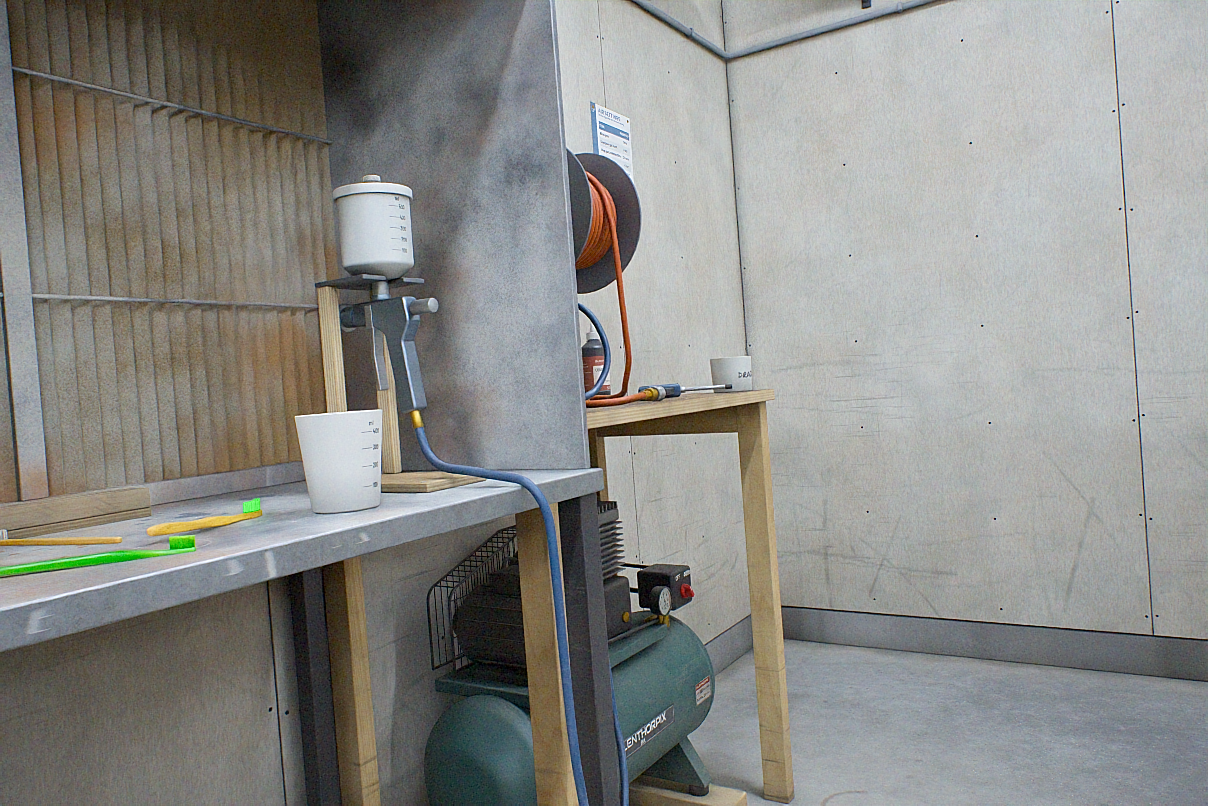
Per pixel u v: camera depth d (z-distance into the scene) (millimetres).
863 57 2956
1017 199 2727
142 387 1171
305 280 1399
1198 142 2471
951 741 2271
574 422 1203
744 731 2432
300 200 1397
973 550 2853
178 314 1211
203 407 1234
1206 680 2533
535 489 1037
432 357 1338
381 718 1685
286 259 1378
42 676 1192
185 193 1229
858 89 2971
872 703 2562
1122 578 2630
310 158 1416
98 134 1145
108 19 1163
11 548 851
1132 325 2666
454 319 1310
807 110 3070
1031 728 2313
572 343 1197
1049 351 2702
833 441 3084
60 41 1100
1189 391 2515
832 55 3012
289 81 1394
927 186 2868
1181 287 2511
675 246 2811
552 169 1200
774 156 3144
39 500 1032
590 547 1177
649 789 1984
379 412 955
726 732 2435
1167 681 2560
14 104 1033
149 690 1313
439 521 925
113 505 997
